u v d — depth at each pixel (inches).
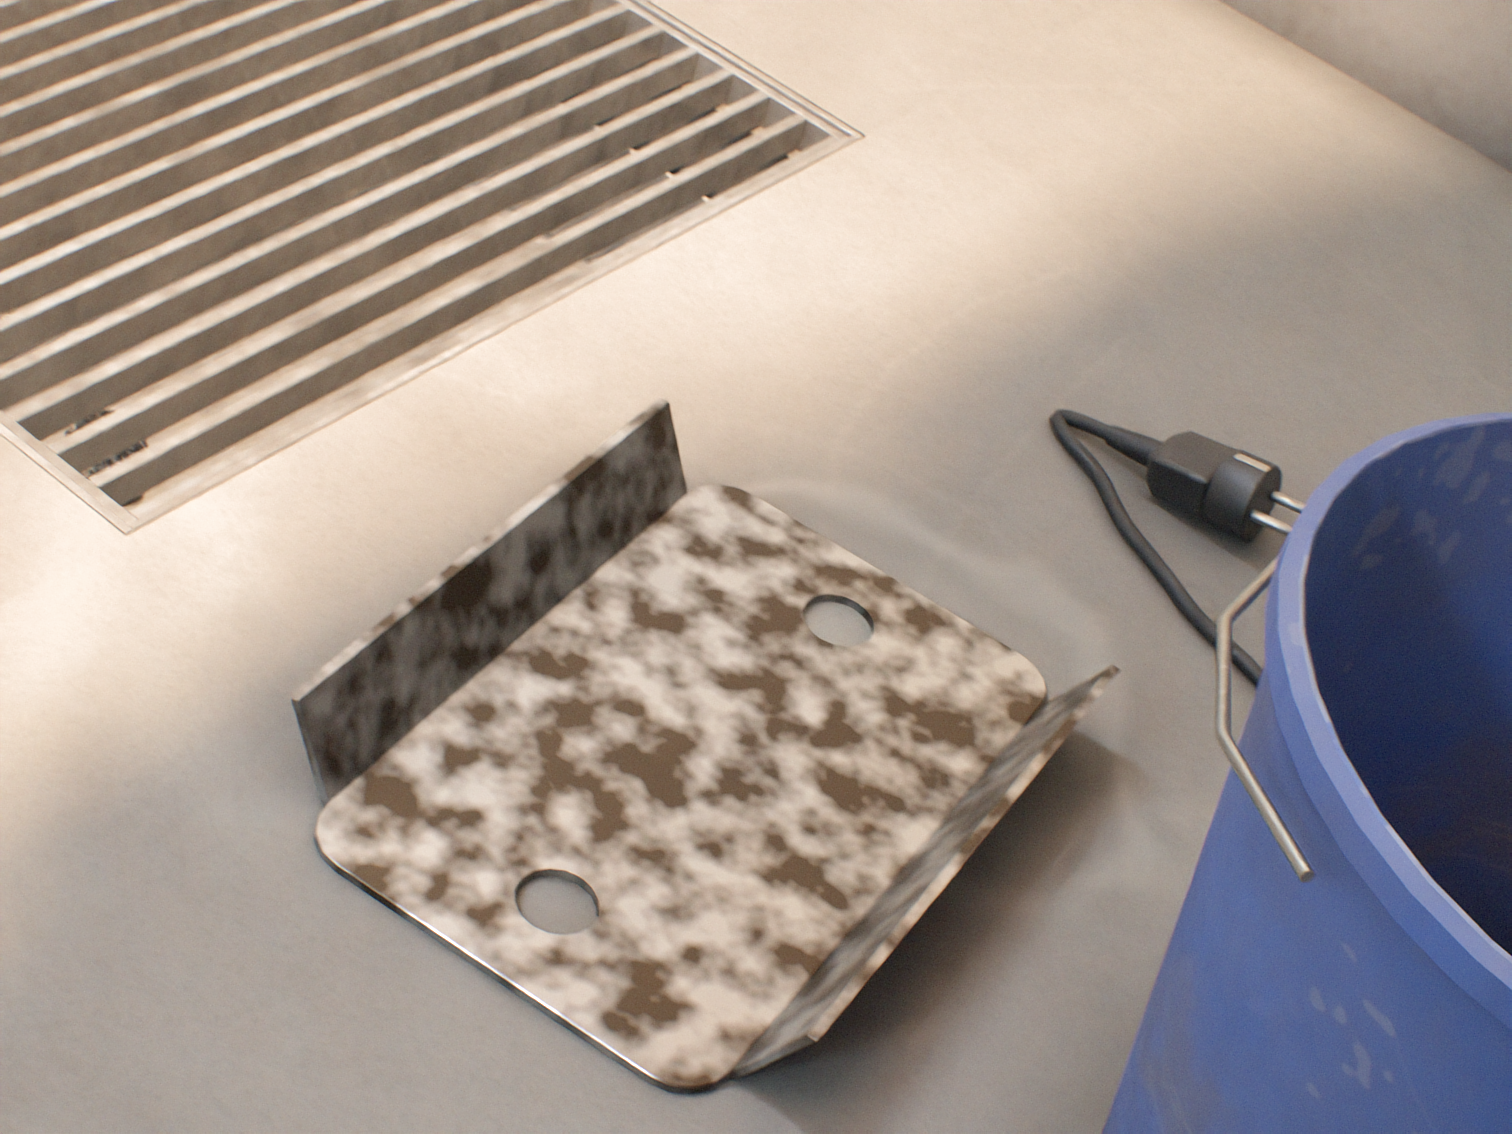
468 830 36.33
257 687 37.56
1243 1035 28.68
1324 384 50.18
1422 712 34.23
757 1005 35.27
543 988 34.60
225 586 38.91
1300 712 26.57
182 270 45.27
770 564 42.05
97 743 36.03
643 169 50.60
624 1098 33.79
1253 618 44.31
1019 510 44.92
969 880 38.17
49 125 47.66
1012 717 40.76
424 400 43.23
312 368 43.27
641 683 39.32
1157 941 38.17
